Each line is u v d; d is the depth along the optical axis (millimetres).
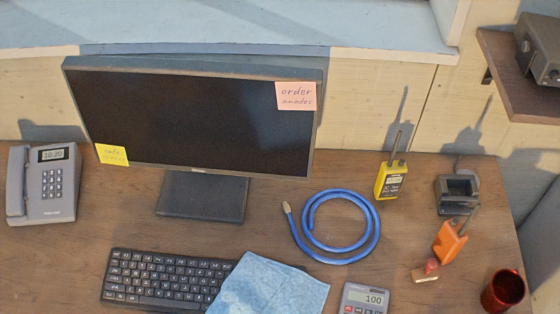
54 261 1023
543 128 1159
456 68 1016
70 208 1084
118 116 941
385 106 1120
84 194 1140
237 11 1012
